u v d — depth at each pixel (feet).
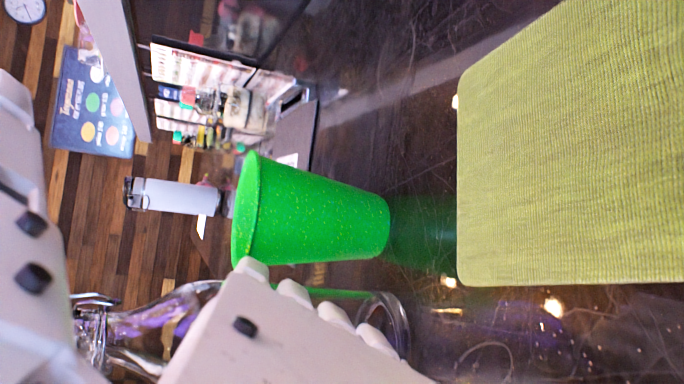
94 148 13.504
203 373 0.180
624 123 0.576
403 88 1.178
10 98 0.393
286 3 2.362
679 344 0.495
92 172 13.548
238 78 3.787
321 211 1.042
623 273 0.550
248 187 1.196
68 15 13.294
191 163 14.530
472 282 0.802
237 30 2.824
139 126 7.272
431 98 1.042
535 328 0.676
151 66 3.908
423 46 1.110
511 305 0.727
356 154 1.410
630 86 0.575
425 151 1.034
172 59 3.502
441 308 0.897
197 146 6.845
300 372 0.241
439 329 0.893
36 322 0.178
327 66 1.817
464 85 0.907
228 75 3.737
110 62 3.703
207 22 2.761
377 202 1.142
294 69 2.337
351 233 1.083
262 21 2.634
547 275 0.653
